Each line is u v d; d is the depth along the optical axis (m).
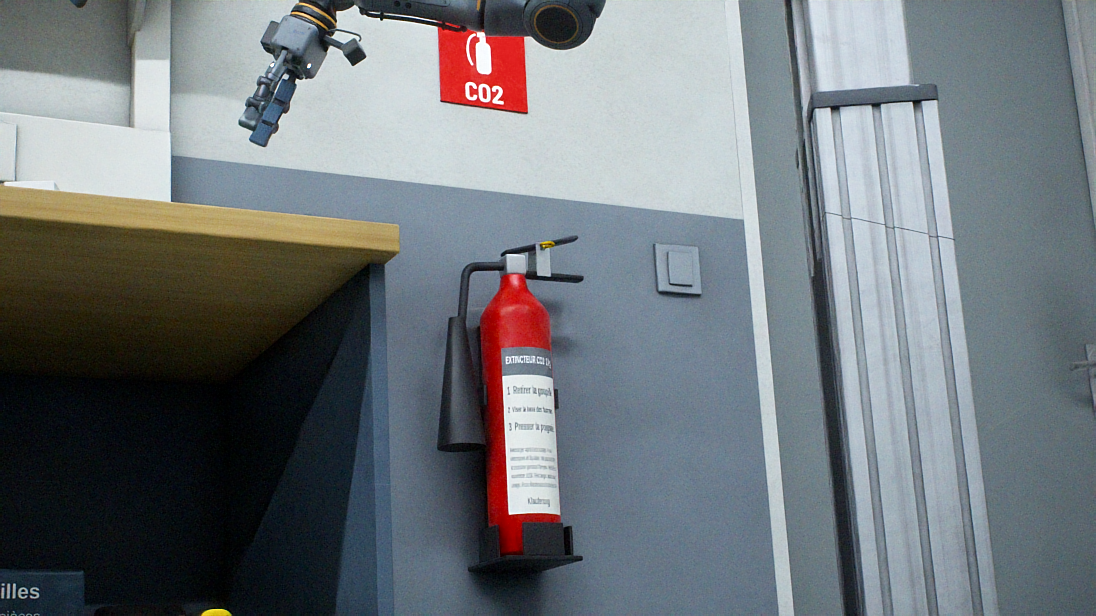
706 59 2.734
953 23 3.246
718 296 2.616
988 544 1.324
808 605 2.731
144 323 1.872
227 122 2.310
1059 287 3.189
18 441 2.053
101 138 2.177
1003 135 3.228
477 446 2.261
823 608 2.744
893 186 1.407
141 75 2.238
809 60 1.480
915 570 1.322
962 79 3.217
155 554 2.094
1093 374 3.162
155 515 2.106
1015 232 3.174
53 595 1.603
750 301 2.642
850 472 1.352
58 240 1.564
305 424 1.852
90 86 2.232
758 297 2.654
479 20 2.107
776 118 2.976
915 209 1.401
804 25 1.499
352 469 1.693
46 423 2.074
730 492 2.529
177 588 2.095
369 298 1.681
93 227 1.532
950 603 1.313
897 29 1.460
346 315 1.745
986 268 3.114
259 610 1.970
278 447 1.944
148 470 2.118
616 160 2.597
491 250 2.448
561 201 2.527
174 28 2.311
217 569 2.125
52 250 1.593
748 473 2.553
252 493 2.033
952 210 3.114
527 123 2.539
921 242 1.393
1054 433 3.083
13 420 2.057
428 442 2.320
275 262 1.671
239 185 2.292
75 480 2.072
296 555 1.849
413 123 2.447
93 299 1.766
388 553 1.616
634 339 2.522
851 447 1.351
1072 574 3.012
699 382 2.556
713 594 2.467
